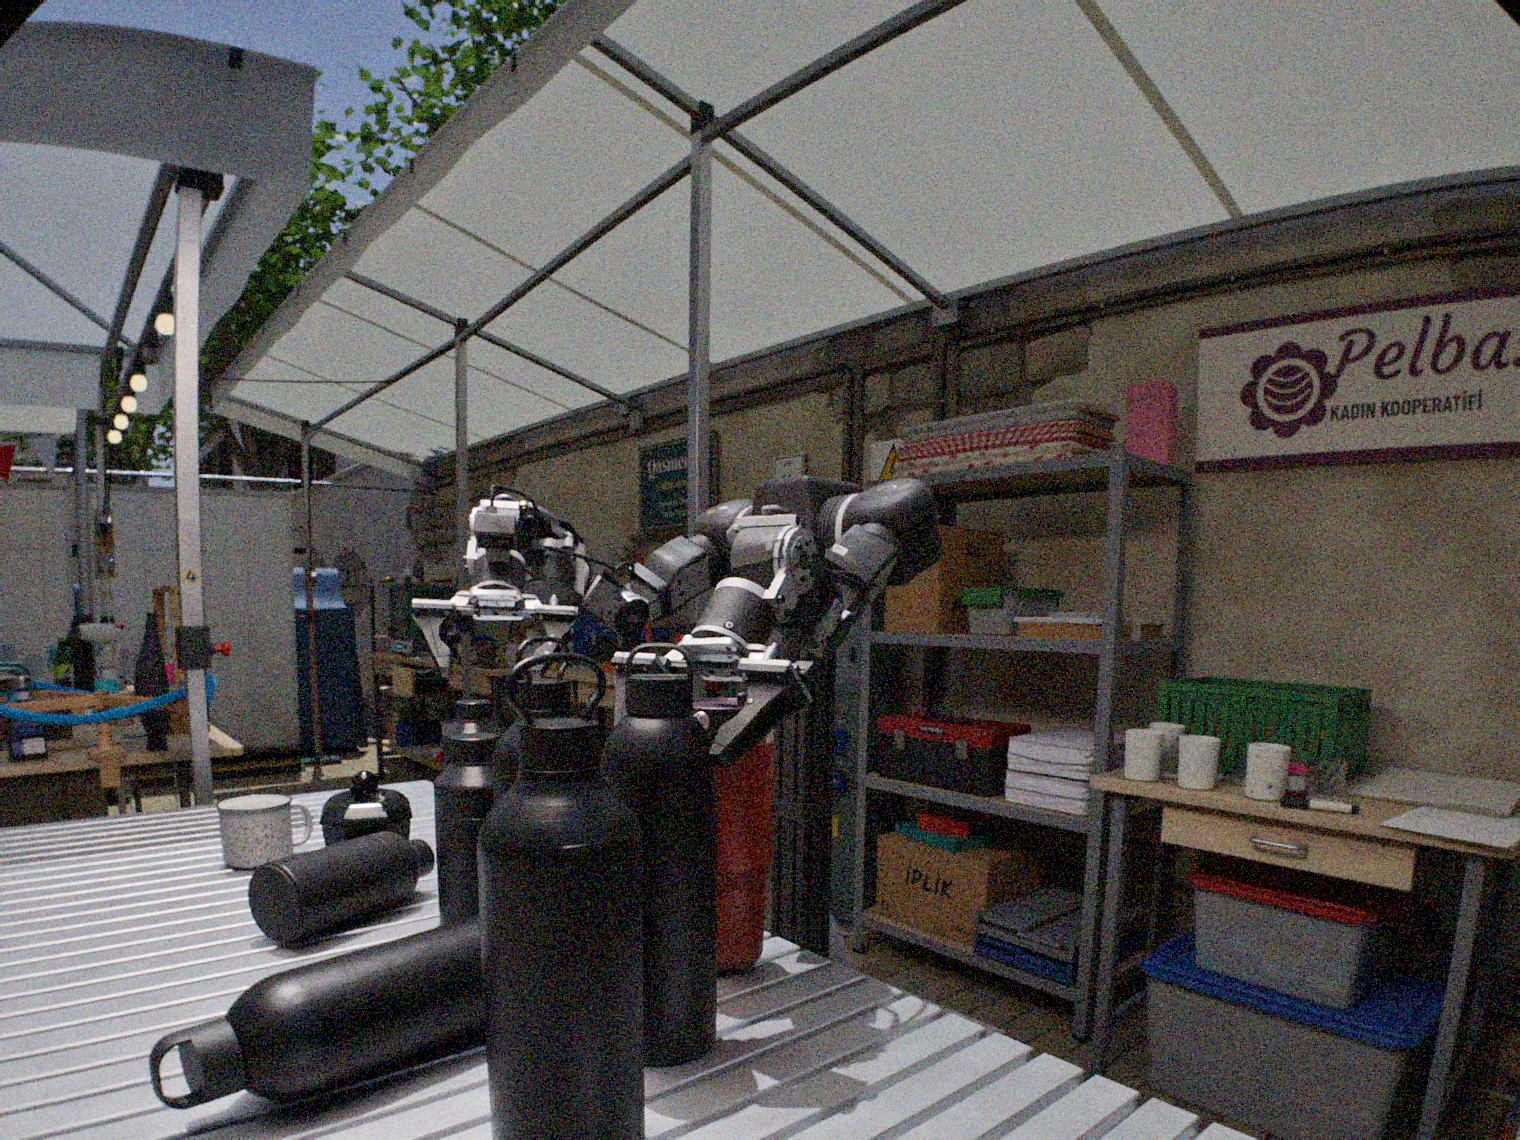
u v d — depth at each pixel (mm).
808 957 823
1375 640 2027
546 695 742
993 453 2287
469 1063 618
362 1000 564
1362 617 2045
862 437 3182
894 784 2592
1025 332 2650
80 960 753
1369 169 1799
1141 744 1846
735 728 614
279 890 804
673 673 700
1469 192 1746
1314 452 2067
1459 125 1568
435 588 5049
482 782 814
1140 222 2224
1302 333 2053
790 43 1853
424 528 6432
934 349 2905
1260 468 2193
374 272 3358
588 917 463
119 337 2879
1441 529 1896
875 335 3128
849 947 2812
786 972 789
